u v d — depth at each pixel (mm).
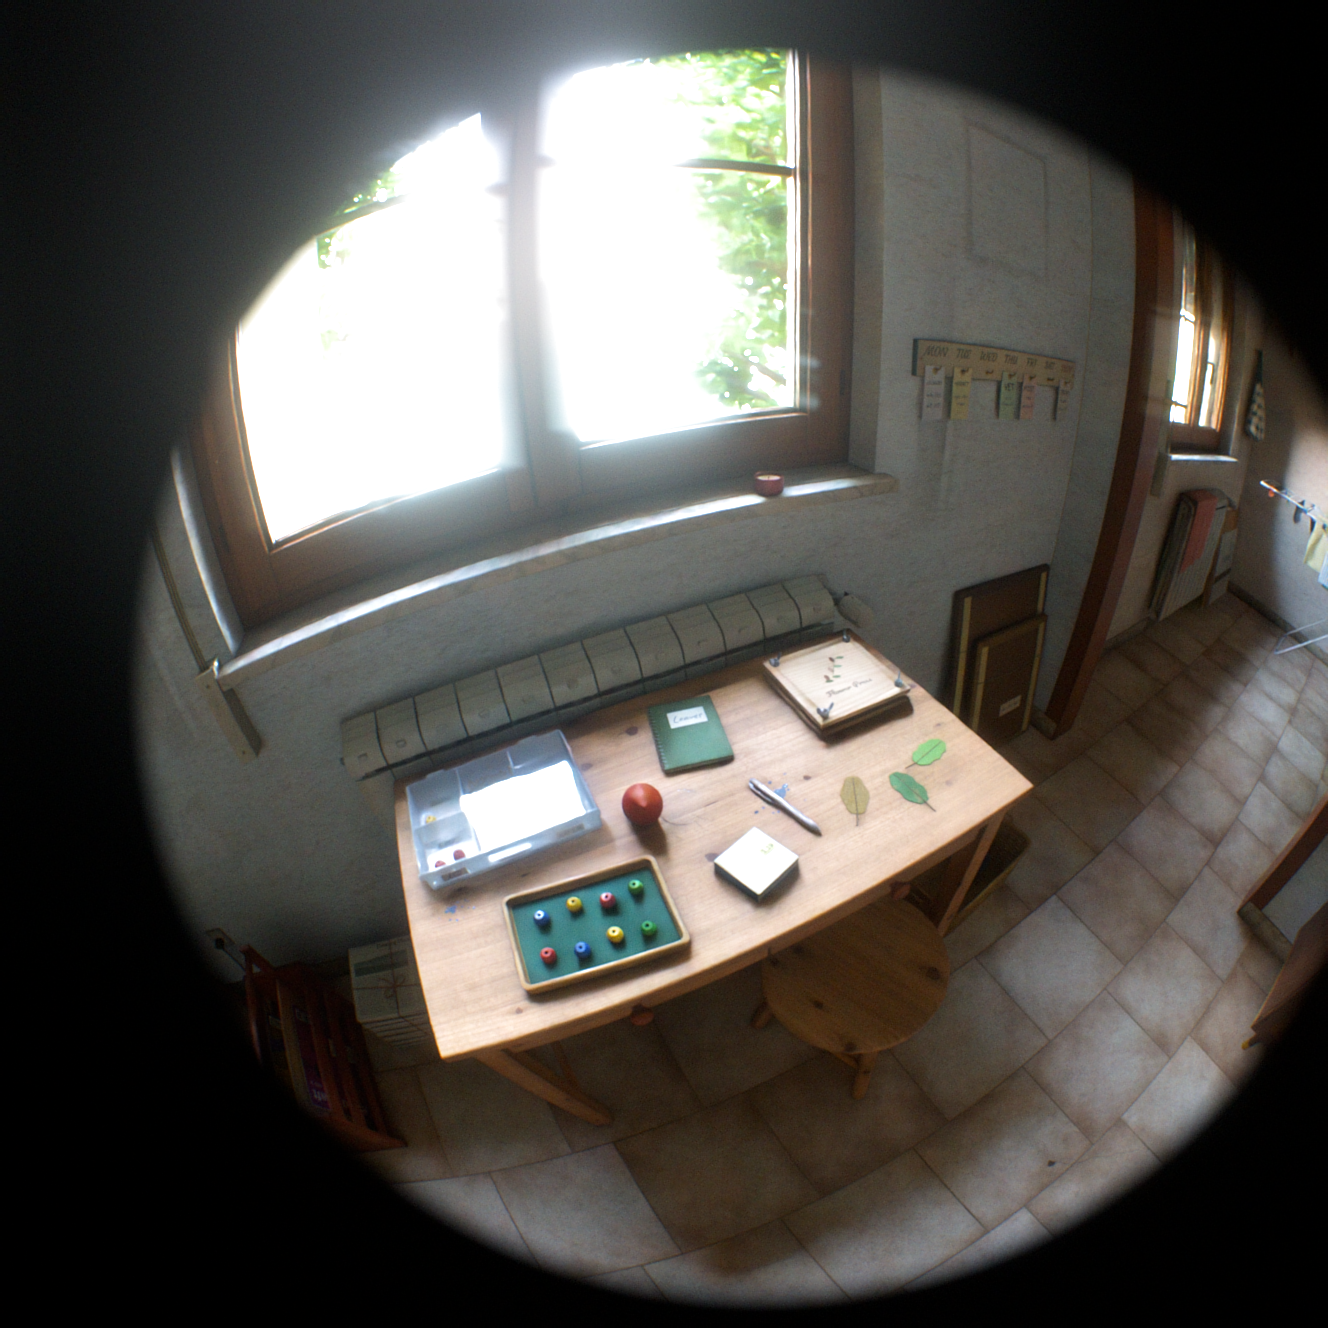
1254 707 2010
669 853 733
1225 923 1205
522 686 910
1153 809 1614
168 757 610
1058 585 1692
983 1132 892
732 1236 721
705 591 1112
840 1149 902
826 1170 860
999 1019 1132
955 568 1452
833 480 1104
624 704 970
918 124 669
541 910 644
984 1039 1094
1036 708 1931
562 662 952
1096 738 1907
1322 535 1916
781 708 962
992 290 1002
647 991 575
